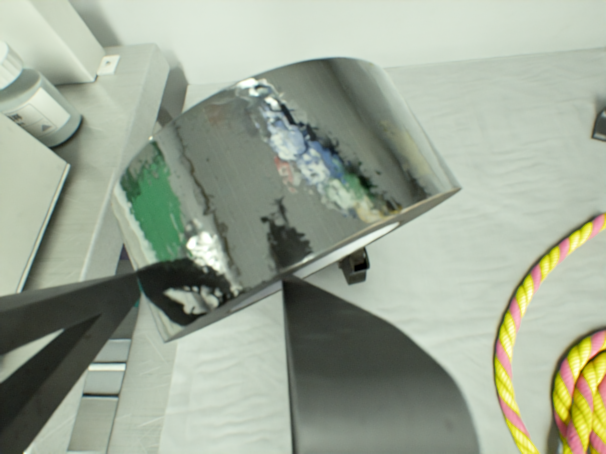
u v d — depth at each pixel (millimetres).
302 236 70
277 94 78
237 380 286
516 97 389
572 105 375
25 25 321
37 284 274
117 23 433
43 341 251
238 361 293
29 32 328
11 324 68
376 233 149
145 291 96
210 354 298
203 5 411
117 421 283
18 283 261
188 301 78
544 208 324
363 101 85
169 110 577
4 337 67
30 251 272
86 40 373
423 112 396
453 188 90
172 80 517
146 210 85
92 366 825
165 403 285
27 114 303
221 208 74
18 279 261
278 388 279
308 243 70
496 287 296
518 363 267
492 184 342
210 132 77
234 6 412
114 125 349
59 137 336
